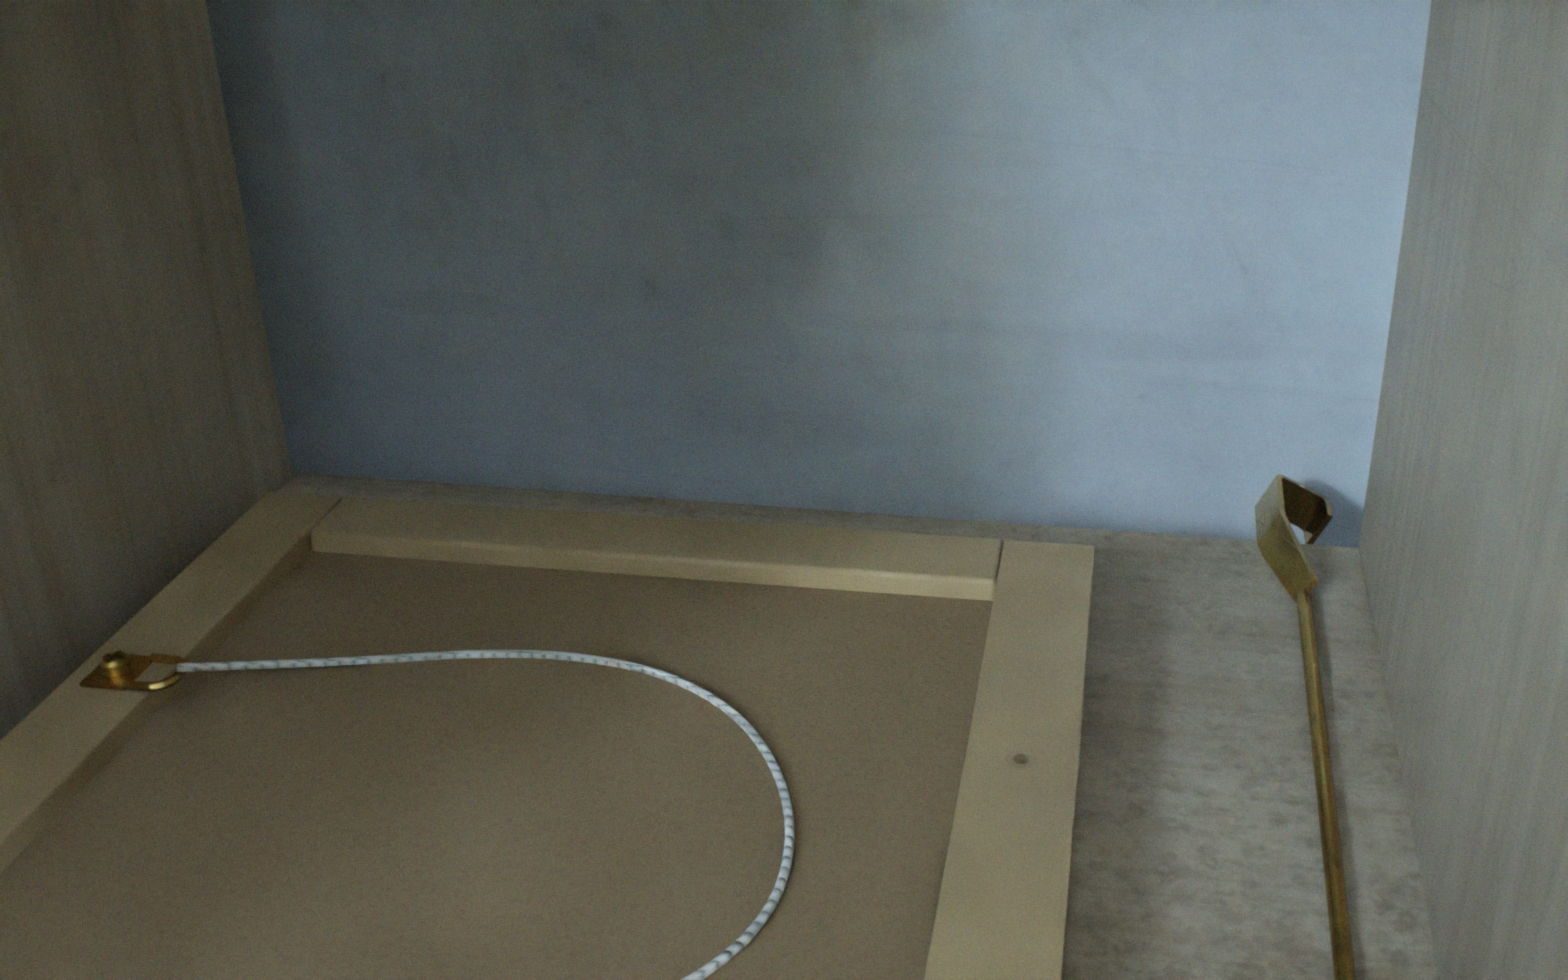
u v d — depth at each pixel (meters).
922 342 0.499
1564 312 0.244
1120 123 0.455
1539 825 0.237
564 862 0.322
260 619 0.412
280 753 0.358
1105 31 0.445
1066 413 0.499
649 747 0.357
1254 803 0.350
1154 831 0.343
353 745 0.360
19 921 0.309
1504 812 0.260
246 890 0.316
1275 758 0.365
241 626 0.410
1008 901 0.298
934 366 0.502
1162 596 0.432
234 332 0.477
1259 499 0.475
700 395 0.524
